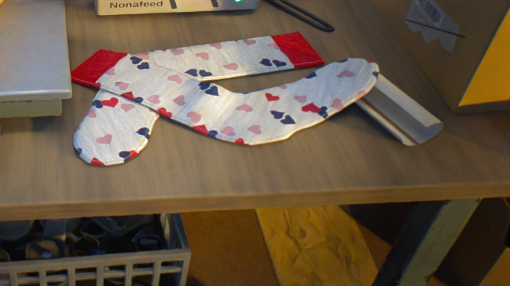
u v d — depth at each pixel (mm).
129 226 1374
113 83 832
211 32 938
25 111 783
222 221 1495
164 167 749
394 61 892
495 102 809
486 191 744
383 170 747
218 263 1413
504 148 773
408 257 904
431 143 779
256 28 946
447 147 774
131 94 818
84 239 1366
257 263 1413
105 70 853
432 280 1385
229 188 727
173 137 784
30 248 1300
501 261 1255
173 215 1258
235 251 1435
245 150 769
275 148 772
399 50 910
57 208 716
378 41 924
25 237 1336
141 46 913
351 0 999
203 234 1468
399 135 785
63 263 1178
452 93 815
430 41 850
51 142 777
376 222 1495
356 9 982
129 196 718
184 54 889
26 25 853
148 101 808
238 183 732
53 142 777
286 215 1506
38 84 768
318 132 791
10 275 1190
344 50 909
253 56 886
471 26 771
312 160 758
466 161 758
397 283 941
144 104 810
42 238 1306
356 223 1492
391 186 730
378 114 815
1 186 727
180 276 1248
